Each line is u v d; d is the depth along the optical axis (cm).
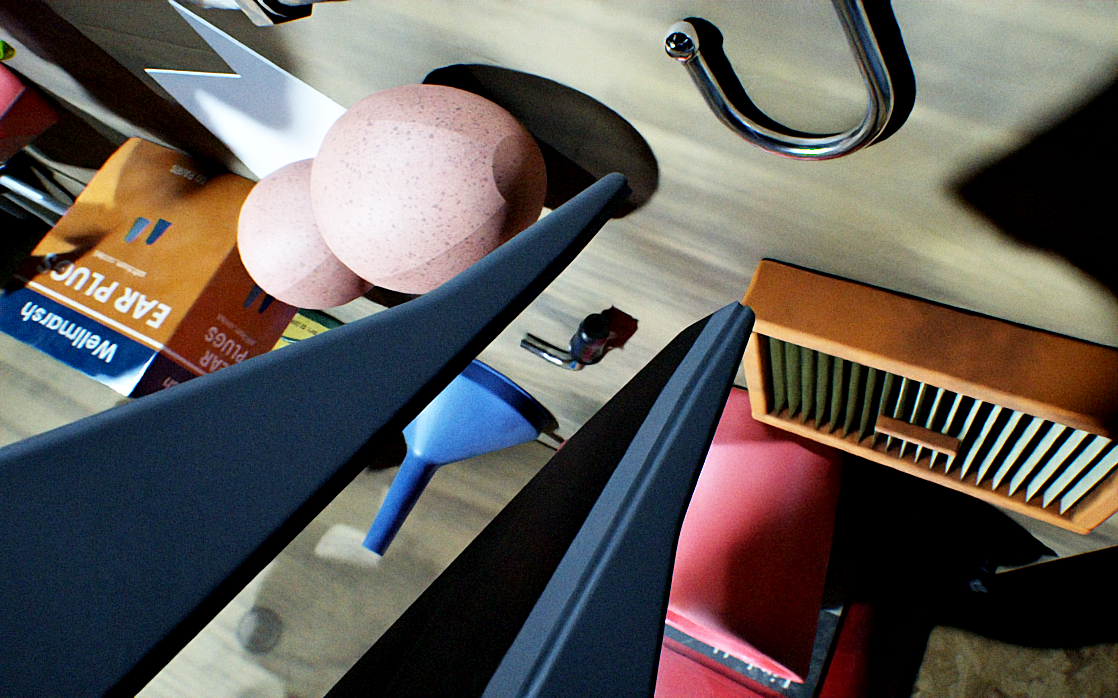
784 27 15.0
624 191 8.3
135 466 5.3
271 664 58.4
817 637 37.1
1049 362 19.1
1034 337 19.4
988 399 19.4
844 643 37.0
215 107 31.9
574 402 47.5
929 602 59.3
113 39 30.8
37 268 37.8
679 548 28.7
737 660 37.4
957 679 57.2
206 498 5.4
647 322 31.1
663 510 7.3
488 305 7.0
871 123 15.3
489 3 18.4
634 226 24.7
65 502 5.0
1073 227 16.1
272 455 5.7
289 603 60.0
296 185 27.9
